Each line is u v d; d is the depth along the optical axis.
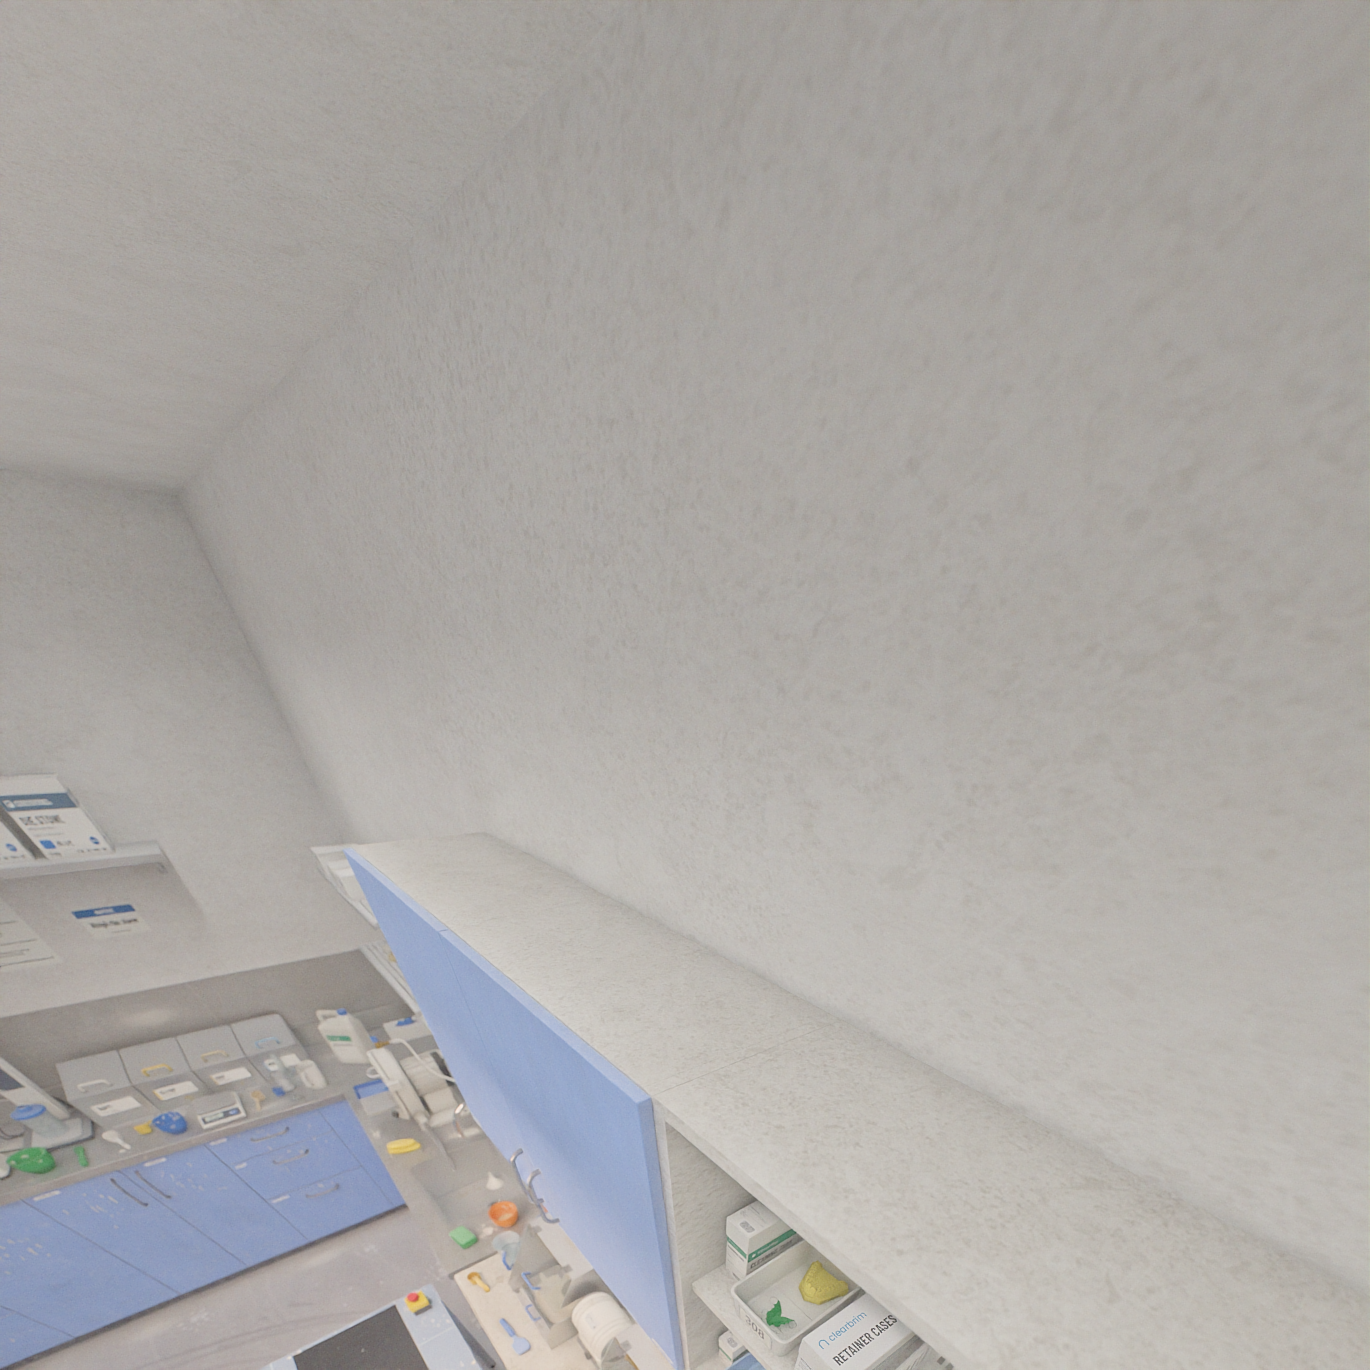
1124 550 0.269
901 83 0.251
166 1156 2.209
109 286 0.607
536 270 0.428
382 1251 2.970
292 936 2.426
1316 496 0.223
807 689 0.428
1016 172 0.239
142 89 0.378
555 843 0.874
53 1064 2.202
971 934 0.425
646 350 0.395
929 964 0.466
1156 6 0.199
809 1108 0.453
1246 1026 0.324
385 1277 2.852
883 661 0.377
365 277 0.565
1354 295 0.198
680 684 0.522
